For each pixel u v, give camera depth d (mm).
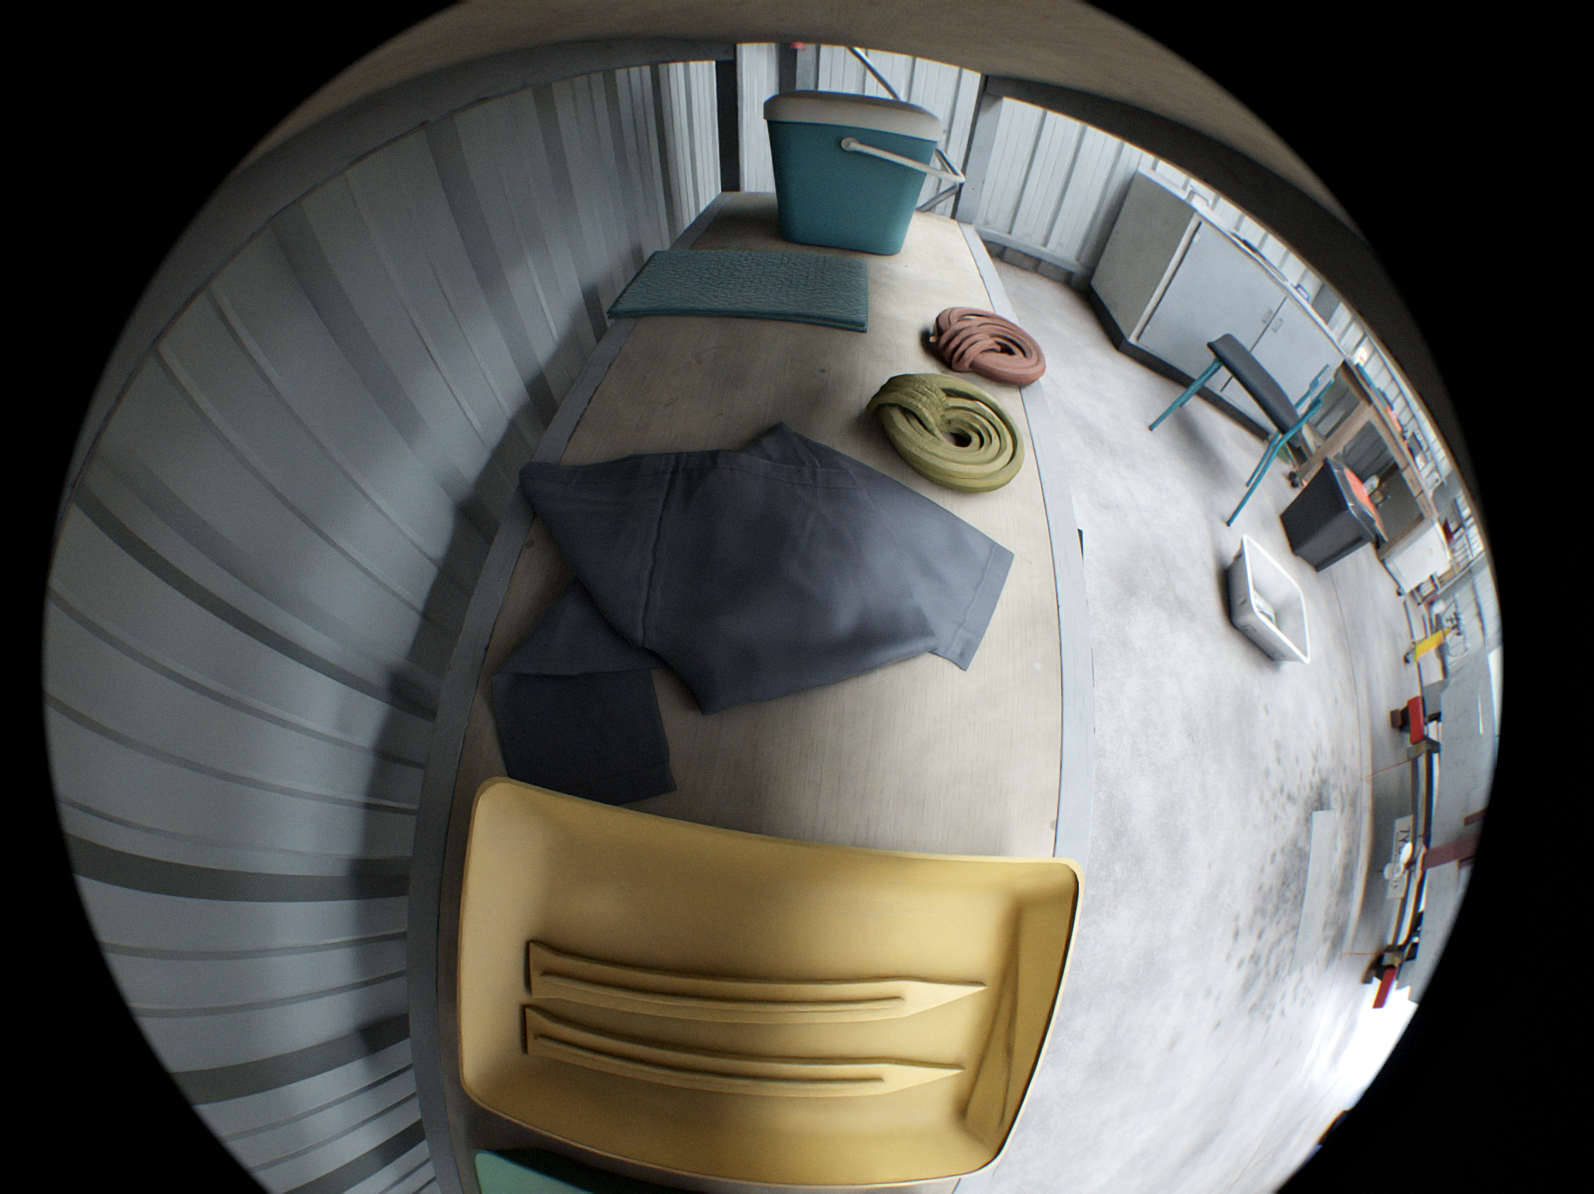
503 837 260
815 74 815
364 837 313
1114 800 873
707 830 244
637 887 283
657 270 488
